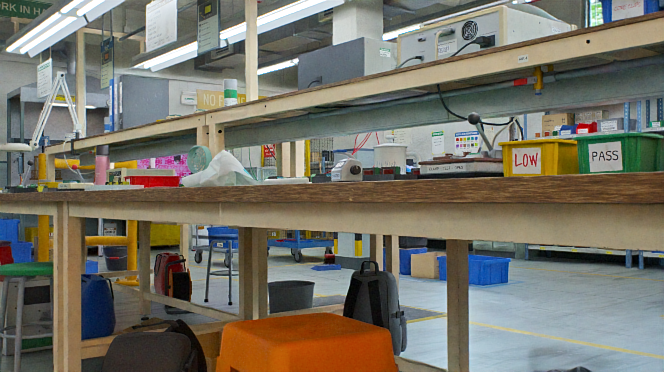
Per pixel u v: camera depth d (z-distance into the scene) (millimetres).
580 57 1507
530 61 1597
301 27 7960
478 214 965
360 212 1167
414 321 3807
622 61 1533
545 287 5187
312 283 3514
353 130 2420
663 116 6694
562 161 960
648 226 772
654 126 6323
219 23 3248
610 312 4069
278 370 1183
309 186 1184
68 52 8538
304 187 1196
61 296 2516
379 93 2015
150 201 1719
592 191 763
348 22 6617
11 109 8359
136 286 5423
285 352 1188
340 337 1254
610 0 1458
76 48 4860
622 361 2875
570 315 3978
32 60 8536
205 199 1485
